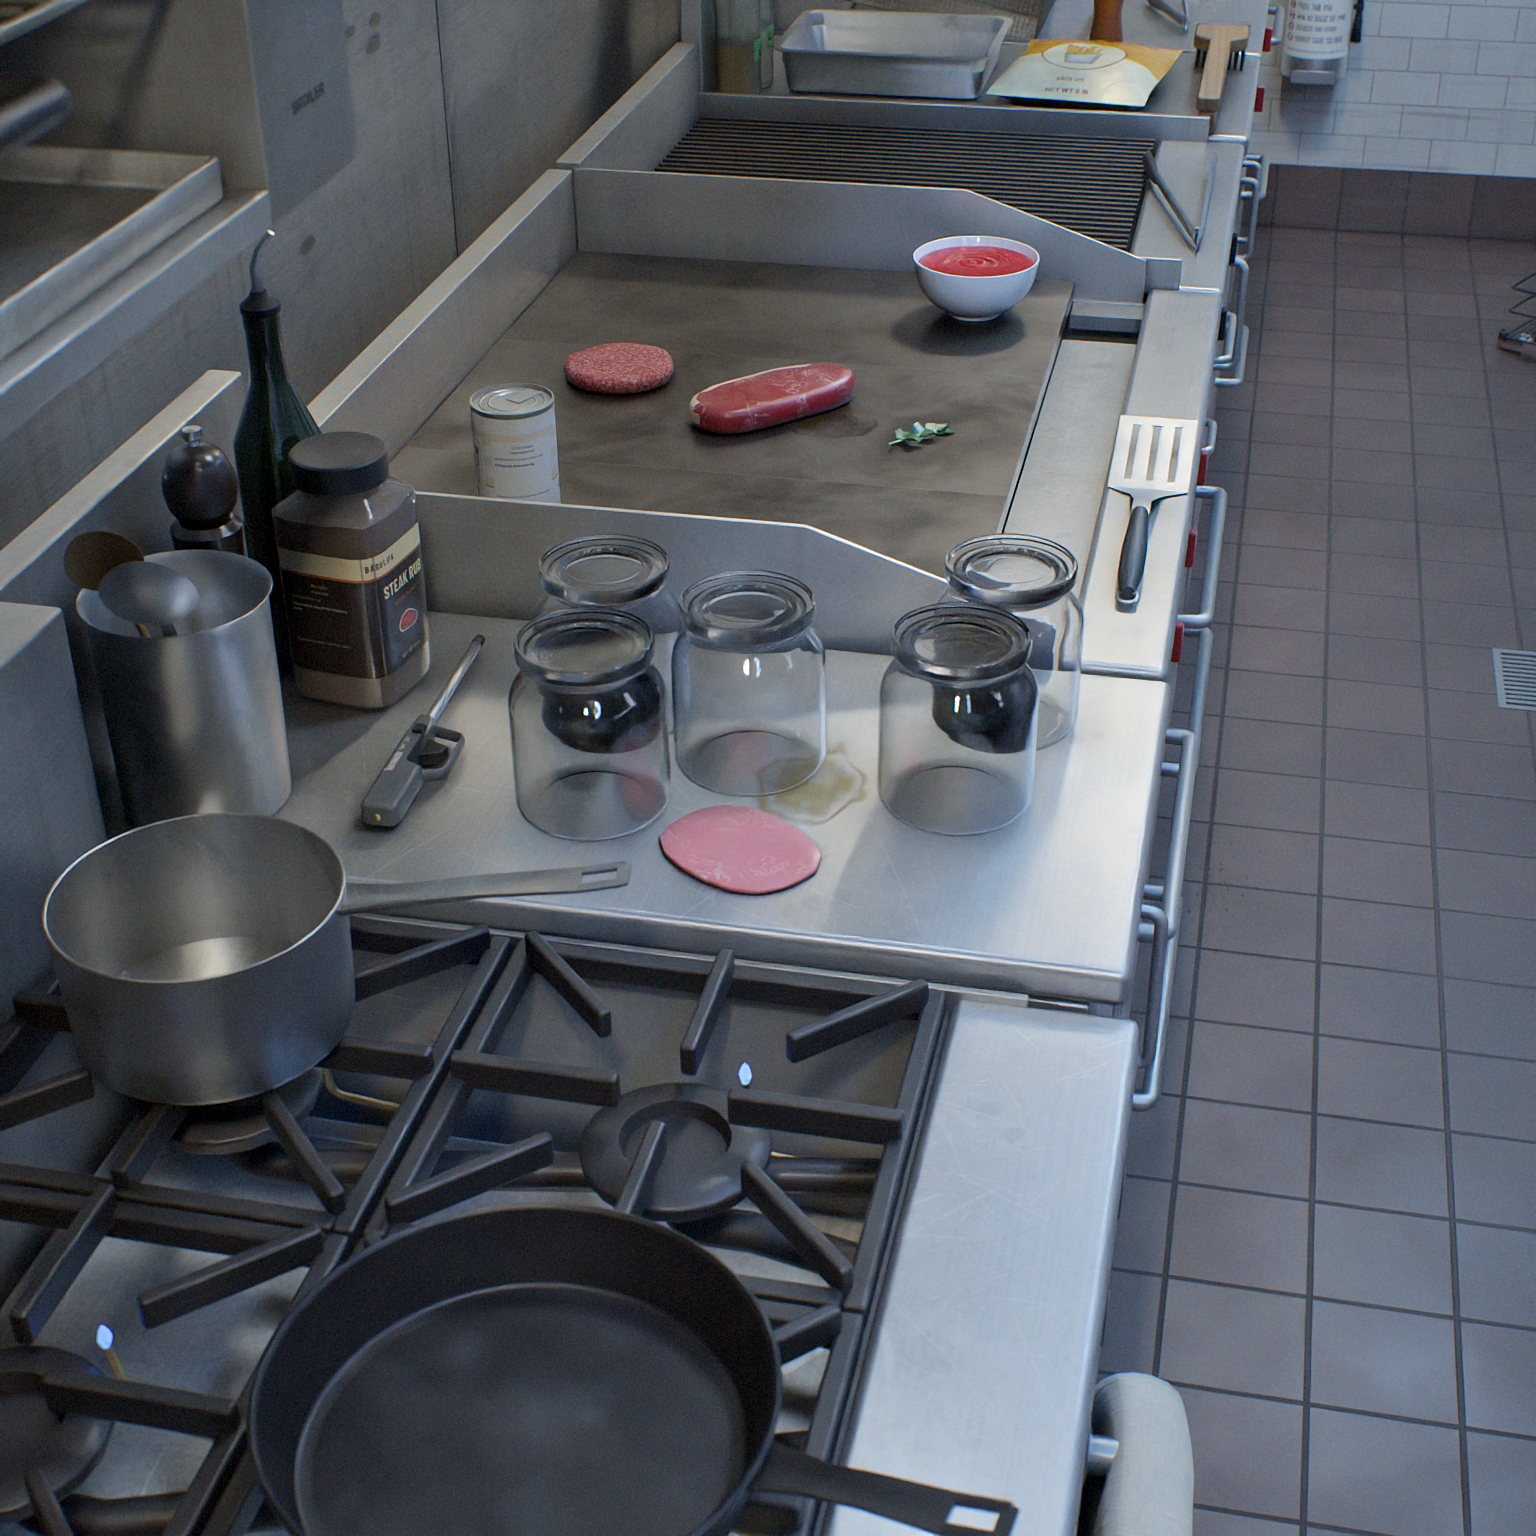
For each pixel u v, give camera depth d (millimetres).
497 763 1719
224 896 1506
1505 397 4670
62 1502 1250
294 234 2282
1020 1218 1322
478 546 1913
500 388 2074
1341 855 3234
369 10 2409
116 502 1673
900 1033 1529
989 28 3446
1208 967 3010
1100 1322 1260
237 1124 1433
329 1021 1406
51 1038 1524
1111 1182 1350
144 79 1142
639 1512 1107
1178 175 2976
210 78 1134
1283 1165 2676
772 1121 1386
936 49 3475
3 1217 1344
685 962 1527
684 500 2119
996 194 2912
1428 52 5328
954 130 3153
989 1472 1162
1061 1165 1361
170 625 1529
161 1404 1179
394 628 1766
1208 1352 2424
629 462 2194
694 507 2105
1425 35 5310
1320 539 4110
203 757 1597
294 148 1182
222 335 2147
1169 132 3105
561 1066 1409
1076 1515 1152
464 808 1665
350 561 1718
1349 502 4244
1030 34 3653
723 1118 1433
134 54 1136
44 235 1089
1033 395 2328
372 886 1404
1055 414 2346
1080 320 2595
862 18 3480
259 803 1641
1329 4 5175
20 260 1058
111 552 1481
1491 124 5381
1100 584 1966
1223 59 3262
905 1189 1362
